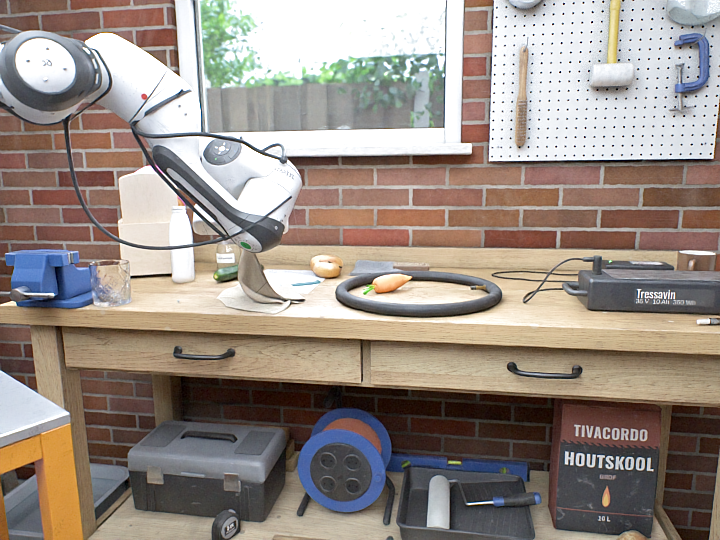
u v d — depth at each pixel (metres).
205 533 1.418
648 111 1.482
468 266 1.640
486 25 1.532
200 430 1.602
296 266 1.699
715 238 1.531
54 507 0.756
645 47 1.456
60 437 0.753
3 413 0.758
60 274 1.210
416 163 1.633
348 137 1.678
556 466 1.401
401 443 1.803
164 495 1.489
